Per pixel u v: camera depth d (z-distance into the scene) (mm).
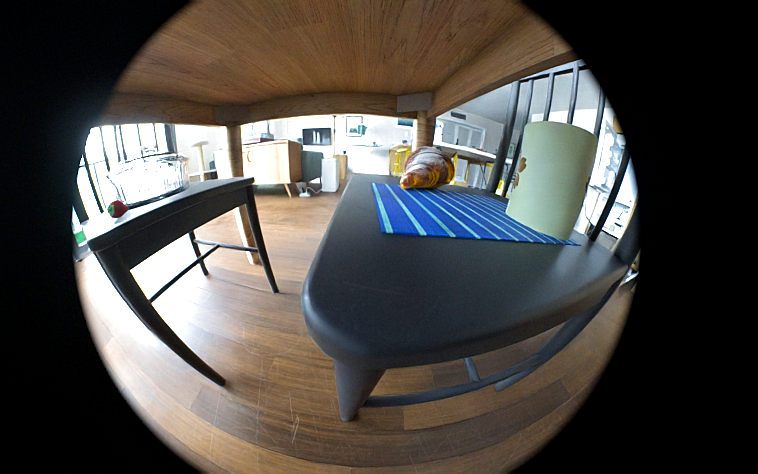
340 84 374
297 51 203
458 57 179
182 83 182
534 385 225
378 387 325
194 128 1702
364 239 96
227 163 528
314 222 1282
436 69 241
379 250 86
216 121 391
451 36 133
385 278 66
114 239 89
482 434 171
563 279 56
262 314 505
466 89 212
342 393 96
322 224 1251
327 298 55
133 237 127
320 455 171
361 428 232
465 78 205
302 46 190
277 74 282
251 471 106
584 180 75
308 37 167
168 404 149
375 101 443
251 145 1605
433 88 335
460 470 112
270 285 587
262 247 510
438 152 256
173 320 375
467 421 212
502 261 77
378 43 186
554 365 246
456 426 208
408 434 213
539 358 171
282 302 569
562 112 1532
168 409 139
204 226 1134
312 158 2204
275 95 414
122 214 123
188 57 119
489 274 67
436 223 123
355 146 4805
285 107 458
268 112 464
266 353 381
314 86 381
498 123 3910
